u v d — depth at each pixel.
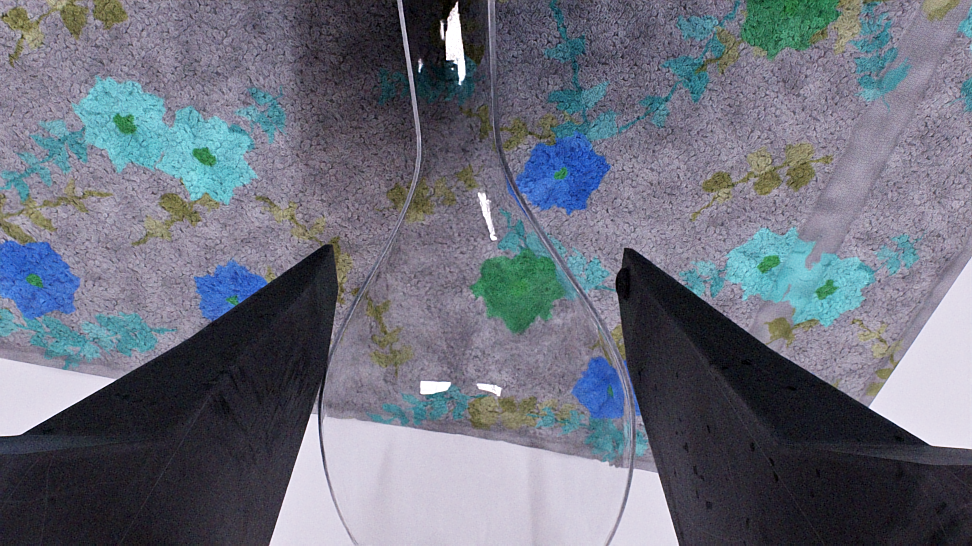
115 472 0.064
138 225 0.236
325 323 0.119
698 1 0.202
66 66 0.209
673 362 0.100
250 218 0.235
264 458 0.098
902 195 0.233
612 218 0.236
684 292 0.108
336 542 0.322
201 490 0.081
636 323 0.114
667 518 0.316
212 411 0.081
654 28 0.206
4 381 0.273
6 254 0.241
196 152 0.223
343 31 0.205
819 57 0.210
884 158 0.227
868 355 0.266
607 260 0.244
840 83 0.214
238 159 0.224
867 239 0.241
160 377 0.084
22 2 0.200
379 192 0.231
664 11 0.203
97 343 0.260
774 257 0.245
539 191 0.231
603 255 0.243
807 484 0.069
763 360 0.089
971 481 0.051
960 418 0.288
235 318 0.098
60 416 0.076
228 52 0.208
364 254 0.242
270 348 0.096
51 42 0.206
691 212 0.235
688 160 0.226
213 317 0.254
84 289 0.248
